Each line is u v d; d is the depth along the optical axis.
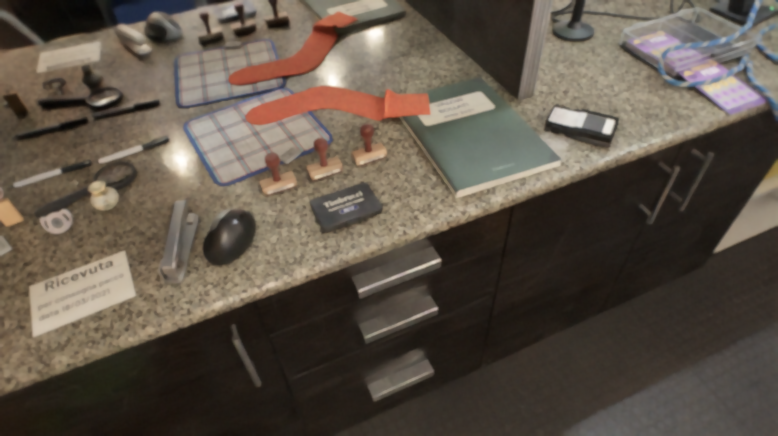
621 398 1.485
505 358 1.587
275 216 0.902
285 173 0.947
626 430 1.424
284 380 1.059
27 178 1.002
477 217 0.907
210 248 0.819
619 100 1.089
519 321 1.349
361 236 0.861
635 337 1.615
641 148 0.985
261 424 1.147
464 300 1.145
